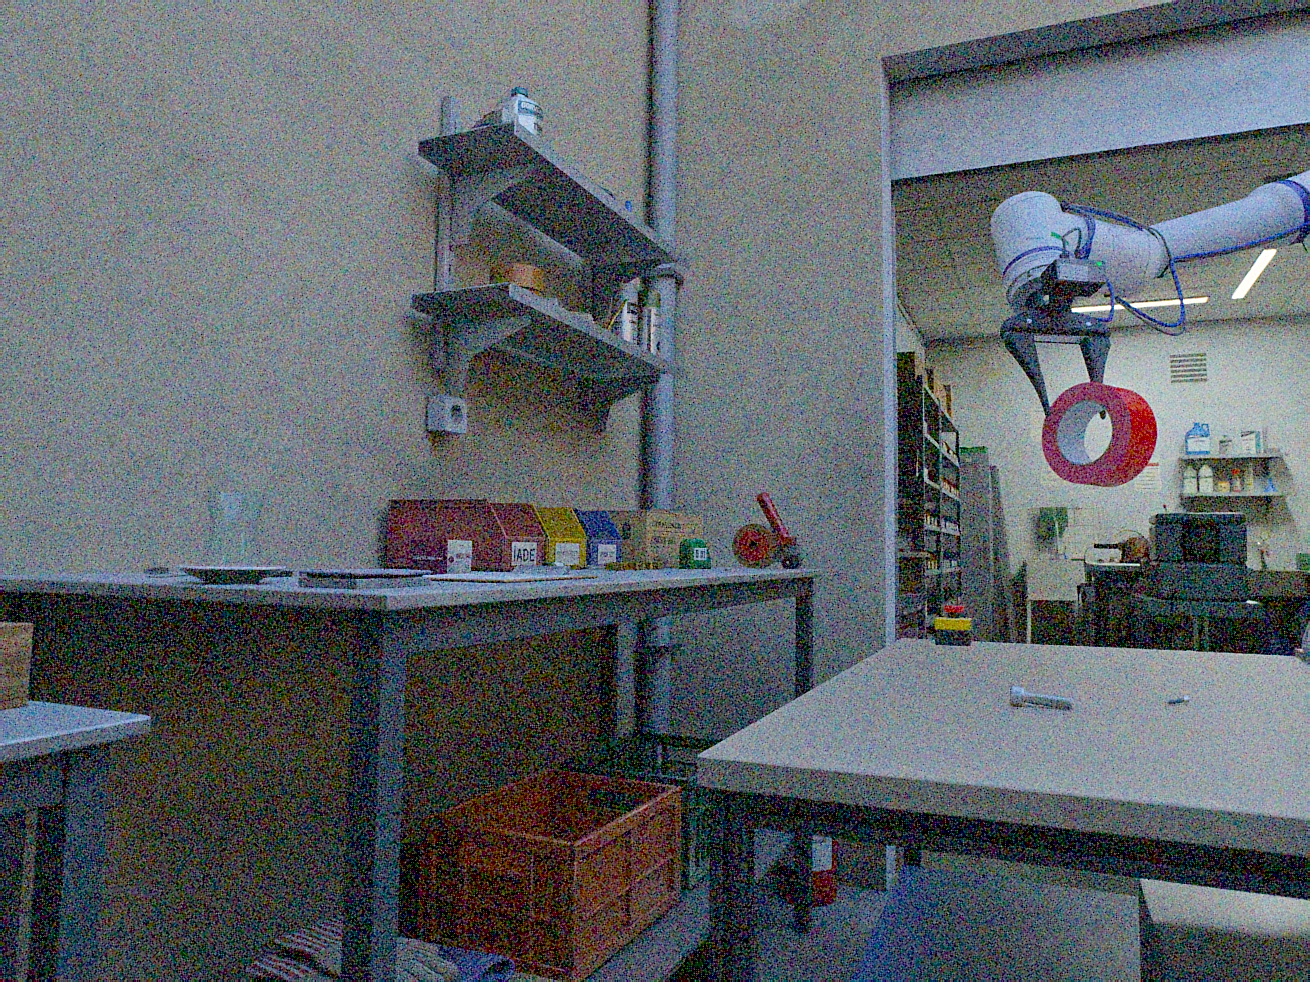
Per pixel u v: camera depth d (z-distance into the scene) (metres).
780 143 2.694
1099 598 5.418
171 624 1.263
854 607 2.496
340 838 1.552
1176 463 7.949
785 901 2.328
